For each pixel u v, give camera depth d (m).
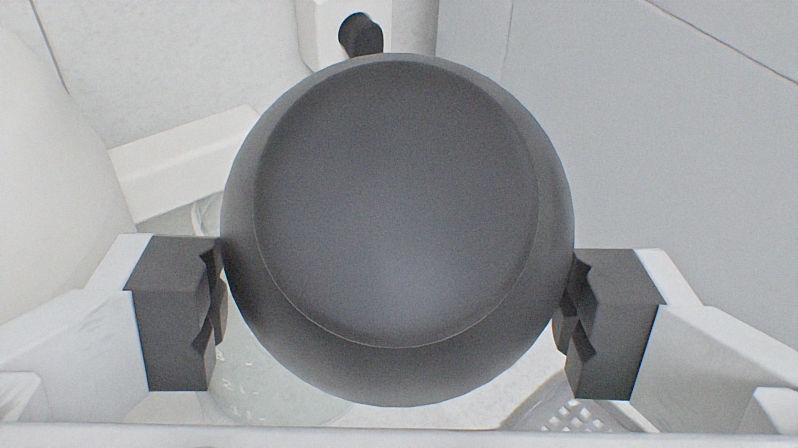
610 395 0.099
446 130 0.059
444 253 0.058
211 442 0.056
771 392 0.075
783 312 0.471
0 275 0.295
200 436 0.056
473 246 0.058
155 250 0.096
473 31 0.642
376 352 0.082
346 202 0.058
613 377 0.098
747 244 0.474
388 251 0.058
